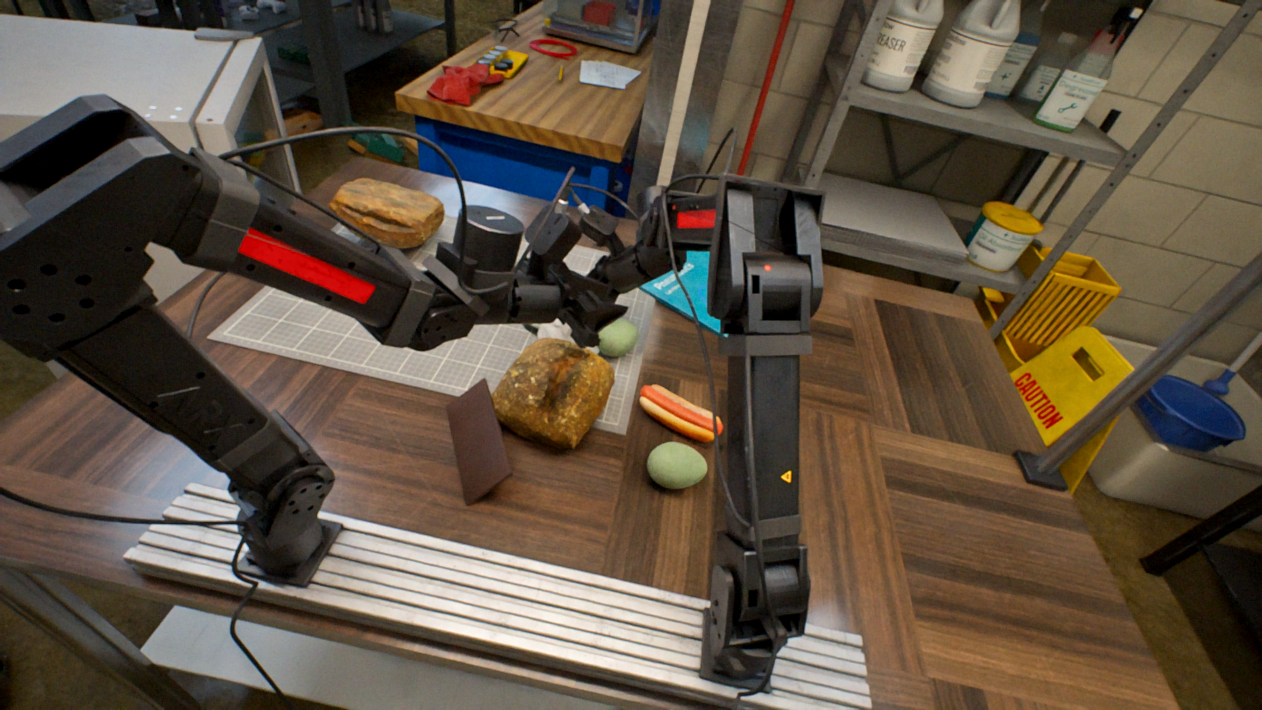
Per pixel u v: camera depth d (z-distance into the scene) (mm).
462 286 505
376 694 929
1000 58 1384
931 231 1715
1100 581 743
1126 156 1393
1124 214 1877
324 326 836
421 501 661
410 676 957
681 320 1000
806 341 475
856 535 730
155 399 356
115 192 271
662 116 1232
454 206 1147
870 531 739
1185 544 1587
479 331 886
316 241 382
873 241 1657
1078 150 1404
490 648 547
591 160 1506
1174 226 1877
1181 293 2024
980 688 613
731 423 504
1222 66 1576
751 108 1846
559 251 565
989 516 792
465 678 968
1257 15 1493
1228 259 1919
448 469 698
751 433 419
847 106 1419
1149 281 2013
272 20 3237
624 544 665
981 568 726
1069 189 1853
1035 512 812
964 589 699
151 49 1121
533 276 593
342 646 972
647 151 1288
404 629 547
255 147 356
